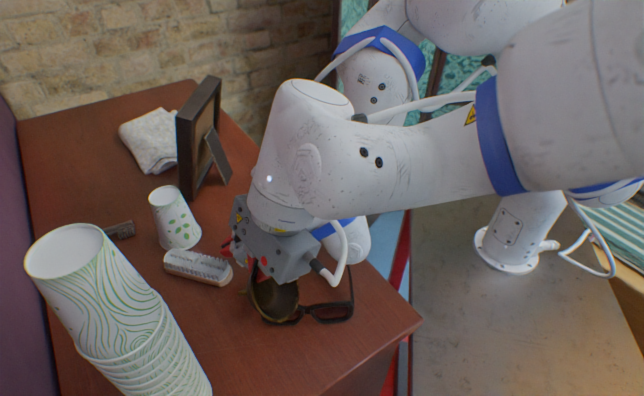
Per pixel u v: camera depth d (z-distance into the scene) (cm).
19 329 50.6
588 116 14.0
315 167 24.8
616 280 134.6
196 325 58.4
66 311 27.2
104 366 32.6
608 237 140.1
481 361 58.7
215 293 62.7
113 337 30.2
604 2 13.8
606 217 147.2
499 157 23.4
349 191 24.6
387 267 187.1
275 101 31.4
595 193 46.5
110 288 28.0
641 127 13.3
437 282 69.4
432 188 30.8
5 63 101.0
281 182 33.2
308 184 25.4
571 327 63.1
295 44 148.6
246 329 58.0
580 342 61.1
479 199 86.2
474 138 27.4
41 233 72.0
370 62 40.7
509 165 22.8
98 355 31.2
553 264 72.7
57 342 56.2
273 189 33.9
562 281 69.9
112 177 84.5
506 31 36.2
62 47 106.0
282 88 31.0
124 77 120.0
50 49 104.7
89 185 82.4
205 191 81.4
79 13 103.7
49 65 106.8
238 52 136.9
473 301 66.5
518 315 64.6
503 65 16.6
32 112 111.3
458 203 85.1
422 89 196.4
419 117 210.2
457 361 58.6
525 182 20.7
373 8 46.8
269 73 149.6
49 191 80.9
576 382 56.5
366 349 55.9
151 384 37.1
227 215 76.1
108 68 115.8
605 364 58.5
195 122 66.4
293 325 58.6
